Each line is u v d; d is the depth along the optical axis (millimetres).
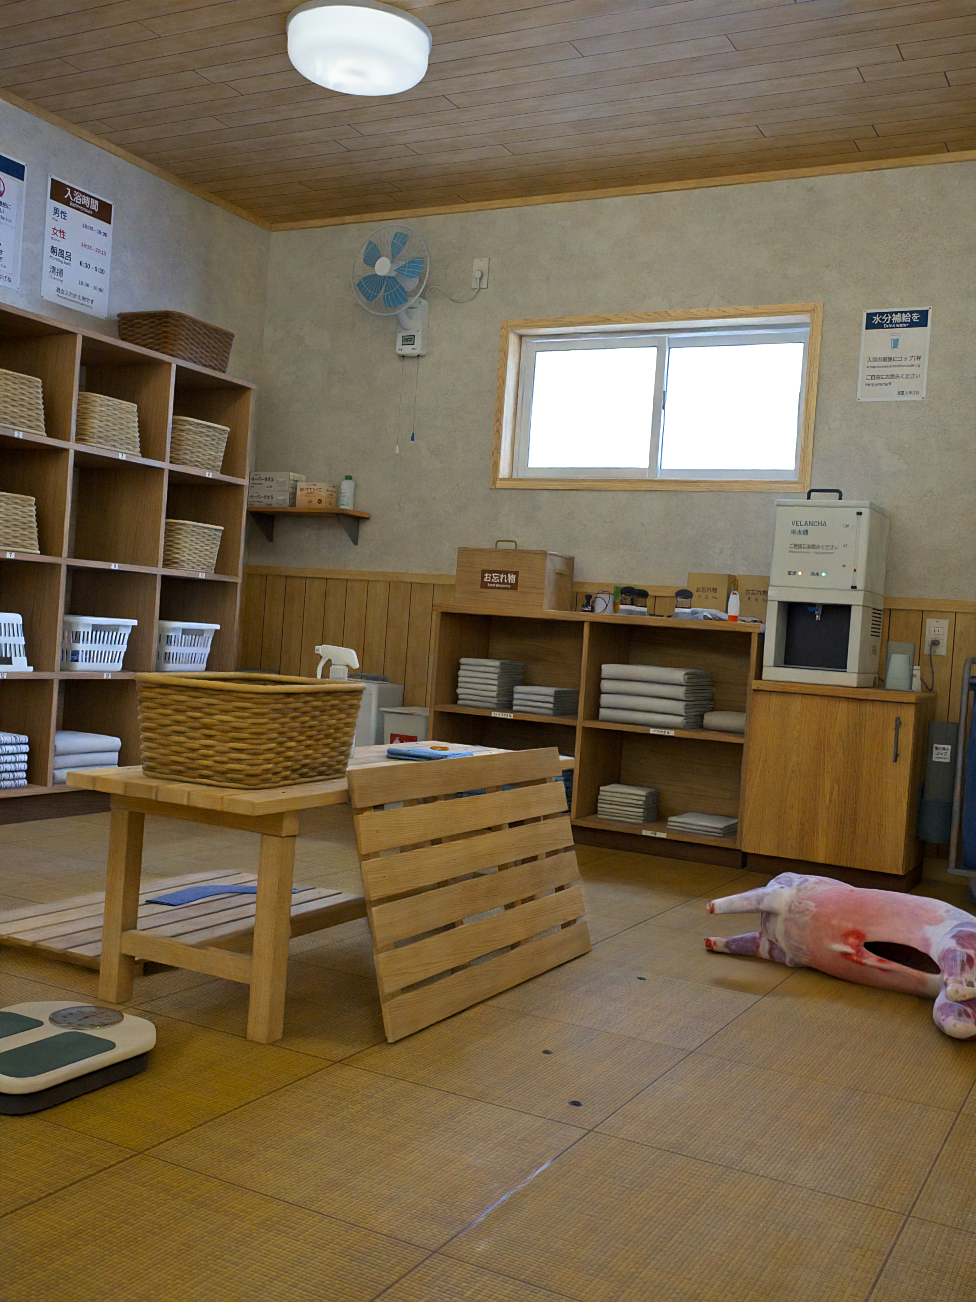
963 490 4225
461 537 5109
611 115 4151
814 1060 2277
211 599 4966
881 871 3889
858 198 4407
